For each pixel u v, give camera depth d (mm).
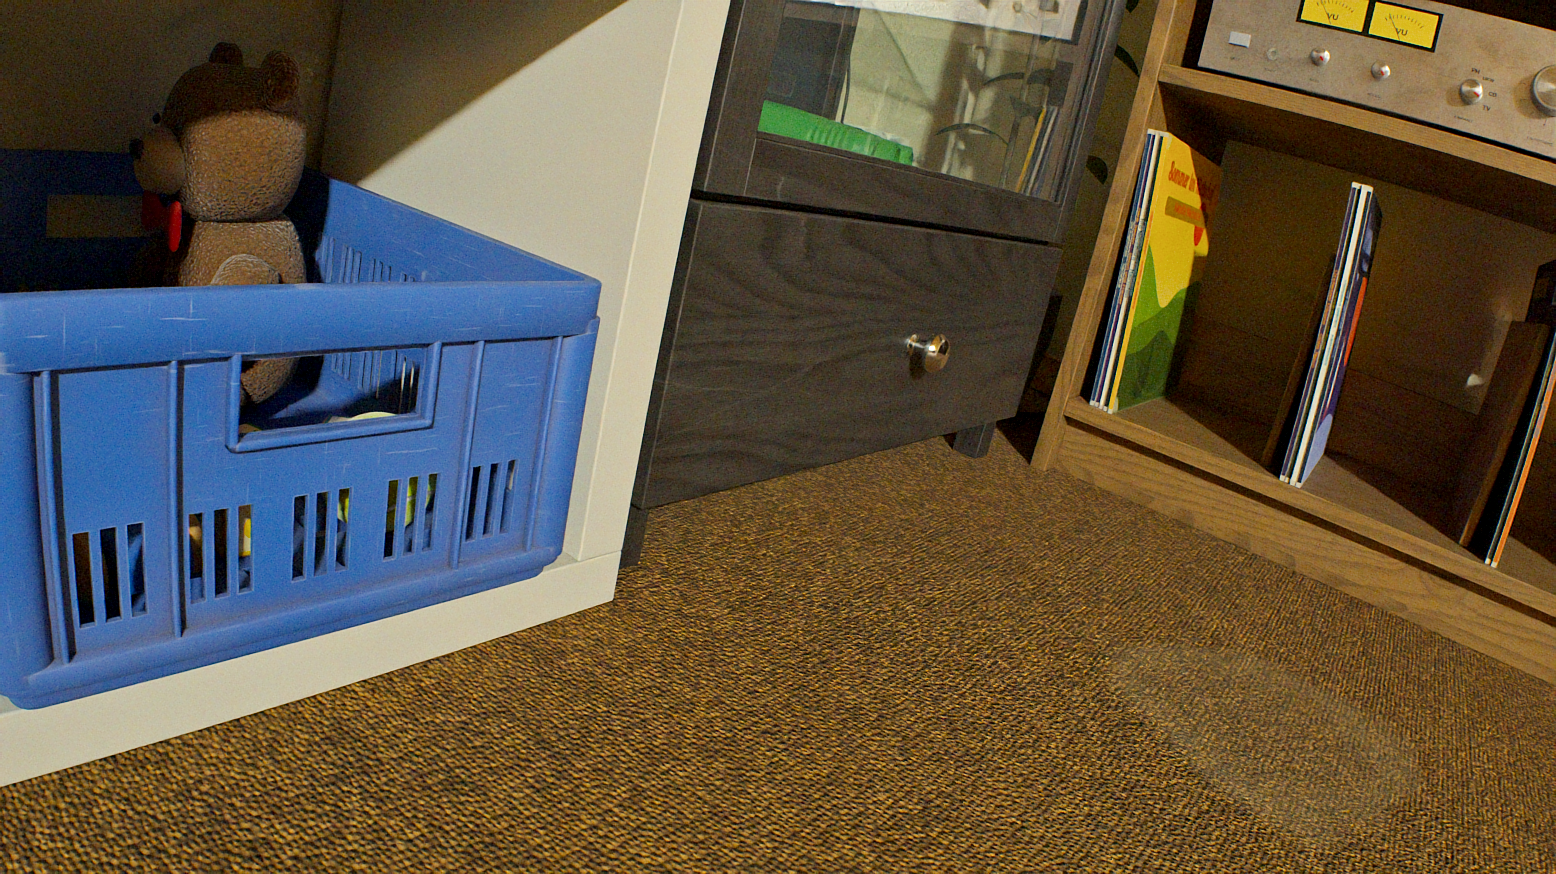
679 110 487
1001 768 506
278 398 650
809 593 663
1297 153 1164
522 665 503
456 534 458
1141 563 861
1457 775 577
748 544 718
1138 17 1342
